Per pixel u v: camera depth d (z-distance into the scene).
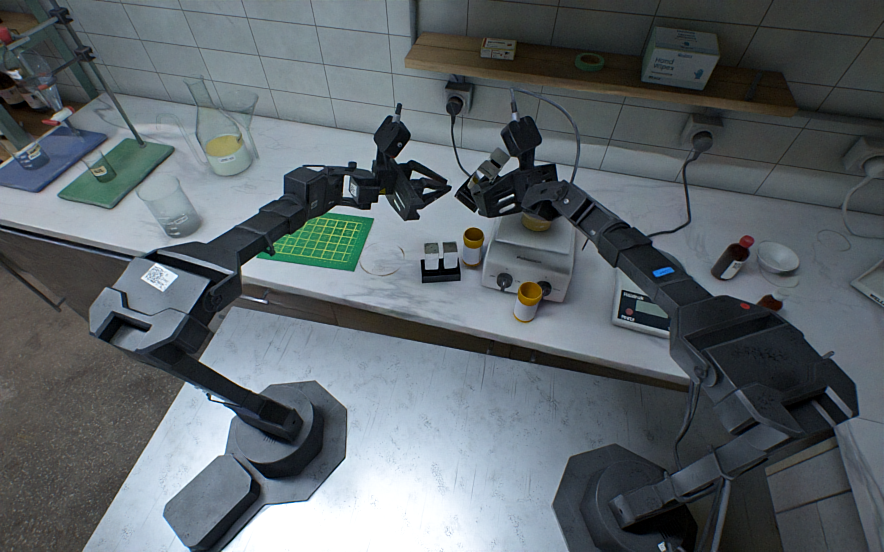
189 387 0.818
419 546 0.657
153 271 0.416
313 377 0.829
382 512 0.686
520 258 0.903
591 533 0.652
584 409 0.787
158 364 0.410
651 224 1.086
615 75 0.914
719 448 0.412
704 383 0.374
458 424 0.772
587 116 1.112
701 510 0.685
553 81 0.918
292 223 0.555
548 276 0.886
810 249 1.031
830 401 0.340
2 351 1.884
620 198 1.146
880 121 0.930
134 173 1.197
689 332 0.388
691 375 0.382
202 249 0.458
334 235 1.065
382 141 0.644
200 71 1.334
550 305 0.935
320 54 1.182
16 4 1.328
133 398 1.748
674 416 0.778
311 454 0.715
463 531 0.669
